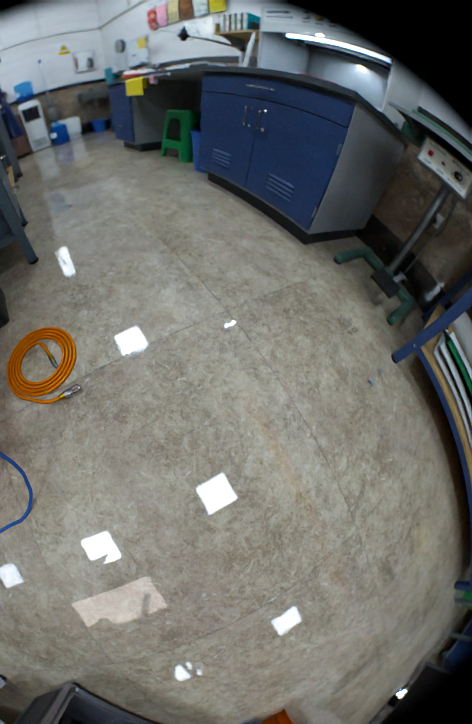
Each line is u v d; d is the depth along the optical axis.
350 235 0.891
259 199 0.898
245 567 0.458
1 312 0.684
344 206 0.623
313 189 0.561
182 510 0.521
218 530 0.498
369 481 0.497
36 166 1.571
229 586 0.442
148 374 0.643
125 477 0.553
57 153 1.732
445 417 0.522
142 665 0.354
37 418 0.613
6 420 0.614
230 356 0.652
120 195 1.036
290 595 0.411
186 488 0.538
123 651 0.376
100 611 0.428
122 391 0.629
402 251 0.560
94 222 0.933
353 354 0.642
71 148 1.769
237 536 0.489
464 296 0.228
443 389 0.416
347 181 0.480
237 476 0.541
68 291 0.769
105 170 1.245
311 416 0.580
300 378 0.620
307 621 0.366
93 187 1.116
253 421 0.586
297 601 0.400
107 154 1.458
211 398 0.612
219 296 0.729
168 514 0.519
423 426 0.527
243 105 0.457
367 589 0.365
